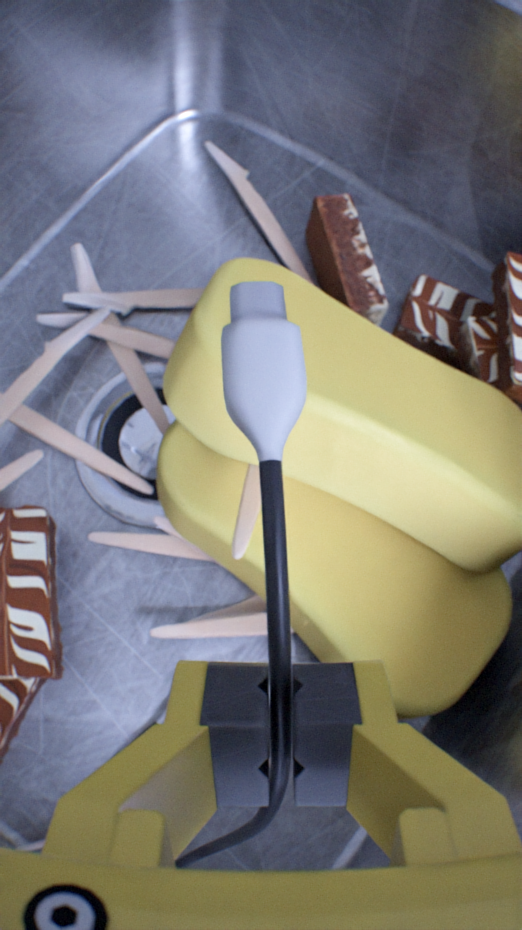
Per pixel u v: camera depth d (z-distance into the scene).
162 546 0.319
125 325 0.352
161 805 0.077
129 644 0.310
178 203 0.377
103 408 0.337
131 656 0.308
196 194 0.380
